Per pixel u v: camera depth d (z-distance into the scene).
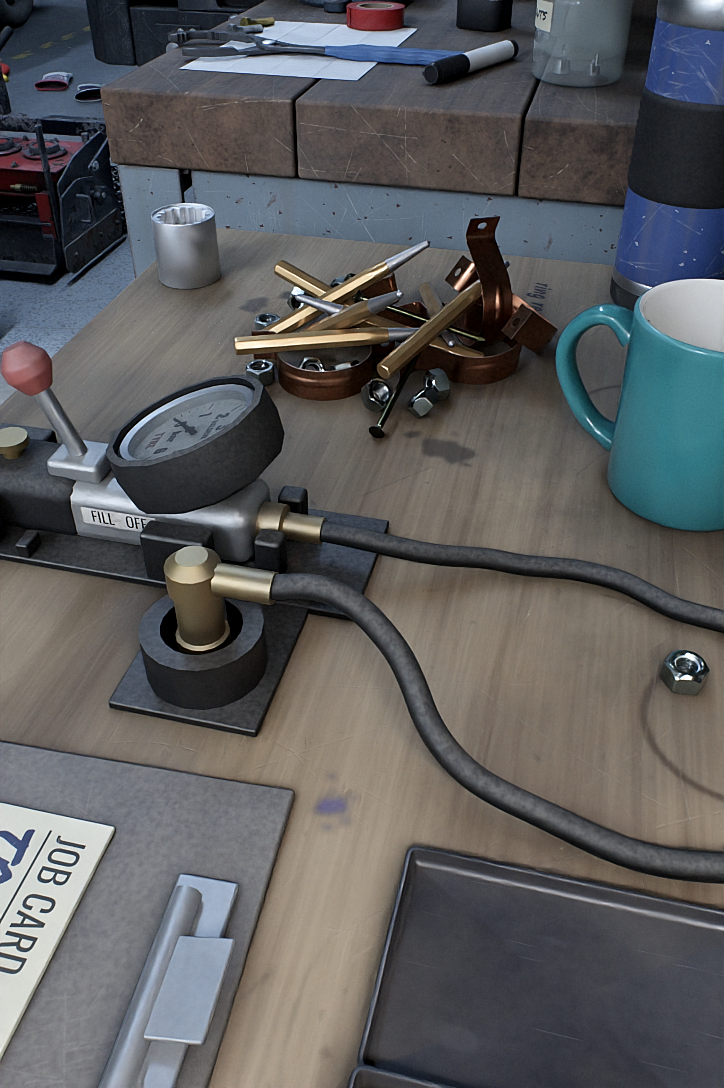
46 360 0.396
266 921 0.291
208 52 0.864
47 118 2.718
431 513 0.456
